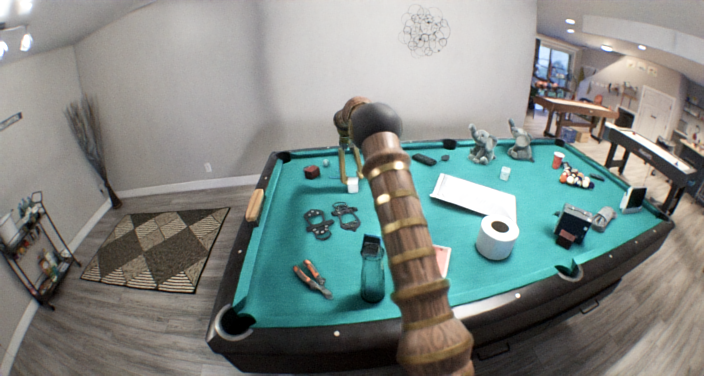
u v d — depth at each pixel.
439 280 0.403
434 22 2.258
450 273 0.865
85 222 1.974
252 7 1.954
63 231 1.568
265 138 2.681
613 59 5.063
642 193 0.977
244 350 0.586
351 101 0.733
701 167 1.921
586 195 1.235
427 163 1.573
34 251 1.063
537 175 1.458
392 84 2.568
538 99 3.846
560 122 3.784
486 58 2.502
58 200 1.533
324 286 0.825
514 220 1.072
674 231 1.666
